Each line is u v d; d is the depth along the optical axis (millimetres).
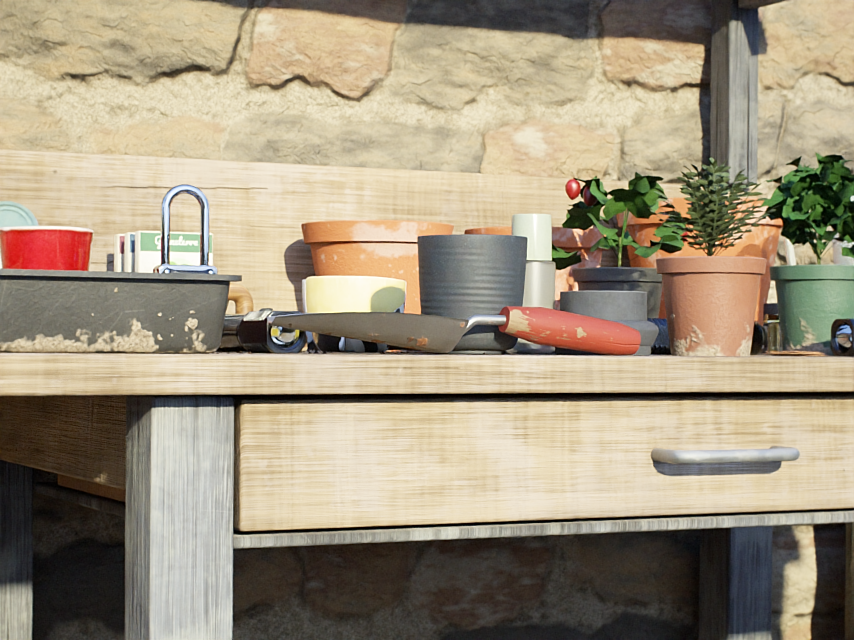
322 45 2009
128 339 1299
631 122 2188
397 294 1631
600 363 1415
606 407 1444
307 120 2014
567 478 1430
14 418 1673
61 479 1726
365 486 1357
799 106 2291
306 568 2011
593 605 2171
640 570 2189
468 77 2098
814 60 2297
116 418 1405
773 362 1484
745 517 1515
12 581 1787
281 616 2005
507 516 1407
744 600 2152
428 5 2076
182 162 1901
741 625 2151
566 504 1429
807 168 1727
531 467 1416
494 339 1469
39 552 1890
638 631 2195
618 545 2177
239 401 1320
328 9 2018
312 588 2013
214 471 1313
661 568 2201
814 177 1691
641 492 1458
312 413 1339
